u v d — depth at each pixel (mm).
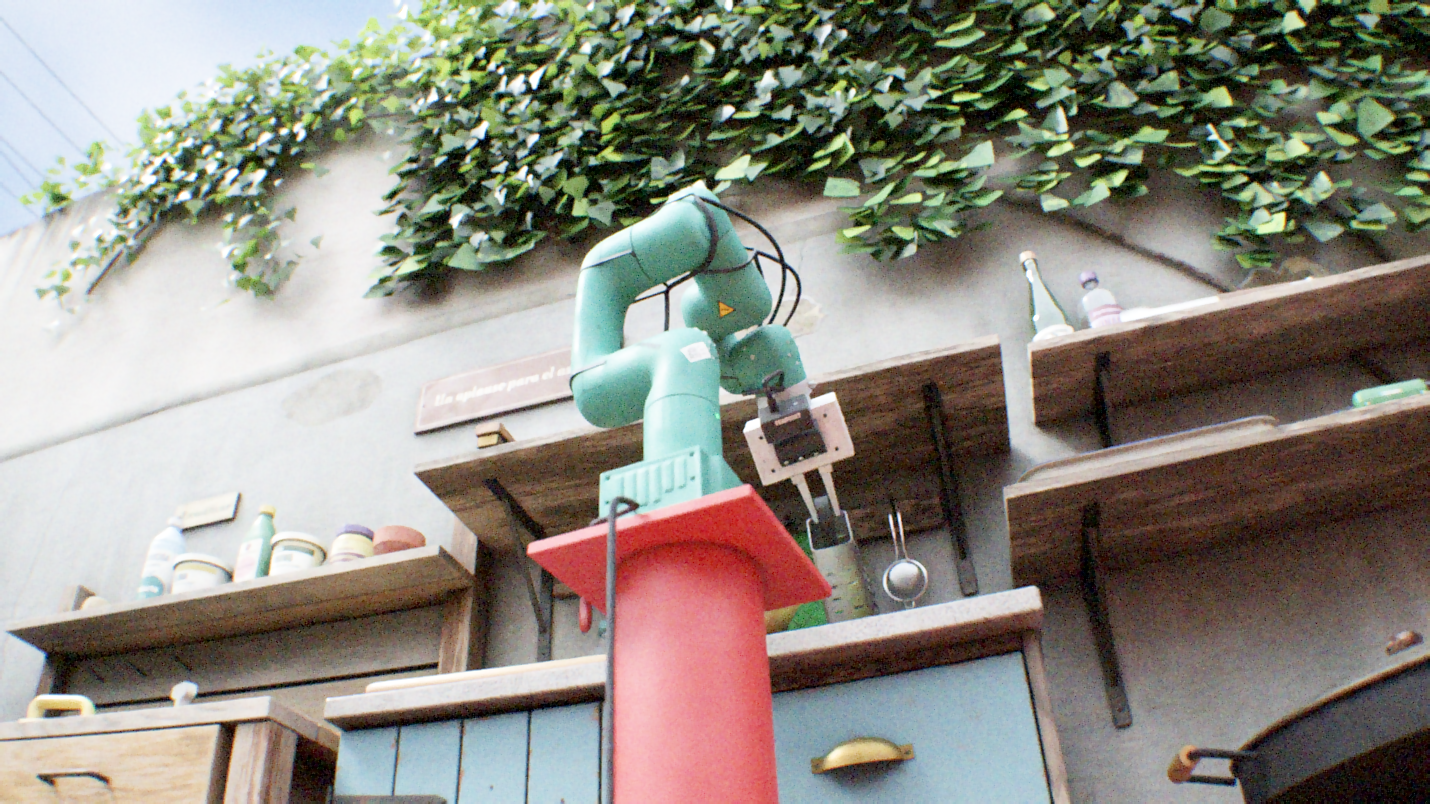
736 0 2697
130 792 1169
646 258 1178
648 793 750
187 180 3094
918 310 1938
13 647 2206
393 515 2052
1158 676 1409
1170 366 1585
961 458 1706
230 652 1939
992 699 1023
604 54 2664
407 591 1814
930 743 1017
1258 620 1403
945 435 1640
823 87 2256
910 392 1546
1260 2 2010
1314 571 1413
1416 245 1662
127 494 2381
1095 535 1382
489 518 1799
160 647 2018
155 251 3028
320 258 2670
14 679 2142
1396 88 1878
